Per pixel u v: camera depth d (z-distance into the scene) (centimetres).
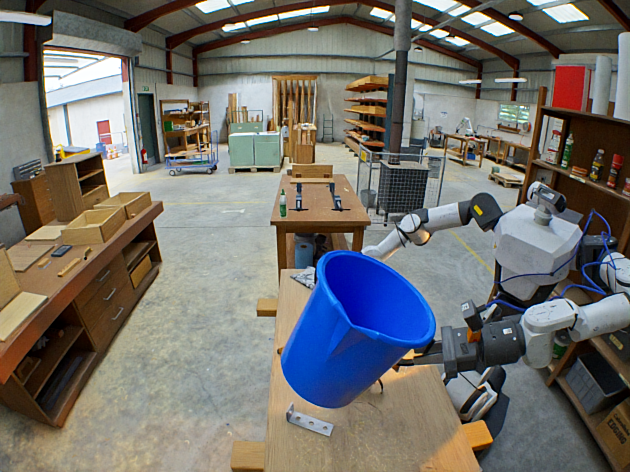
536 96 776.4
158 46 705.8
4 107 252.5
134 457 113.2
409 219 108.5
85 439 114.2
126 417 134.1
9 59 245.9
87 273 151.1
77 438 113.1
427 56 1057.4
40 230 190.7
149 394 151.7
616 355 106.5
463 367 49.3
